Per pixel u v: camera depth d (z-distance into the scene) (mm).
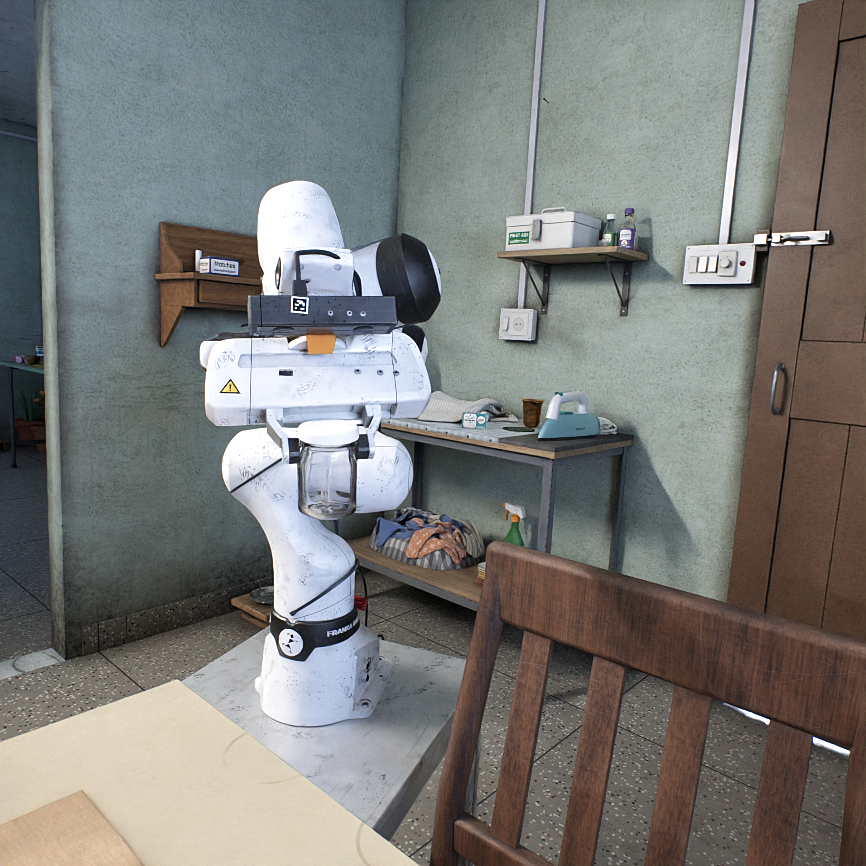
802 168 1866
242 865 439
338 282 610
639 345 2269
